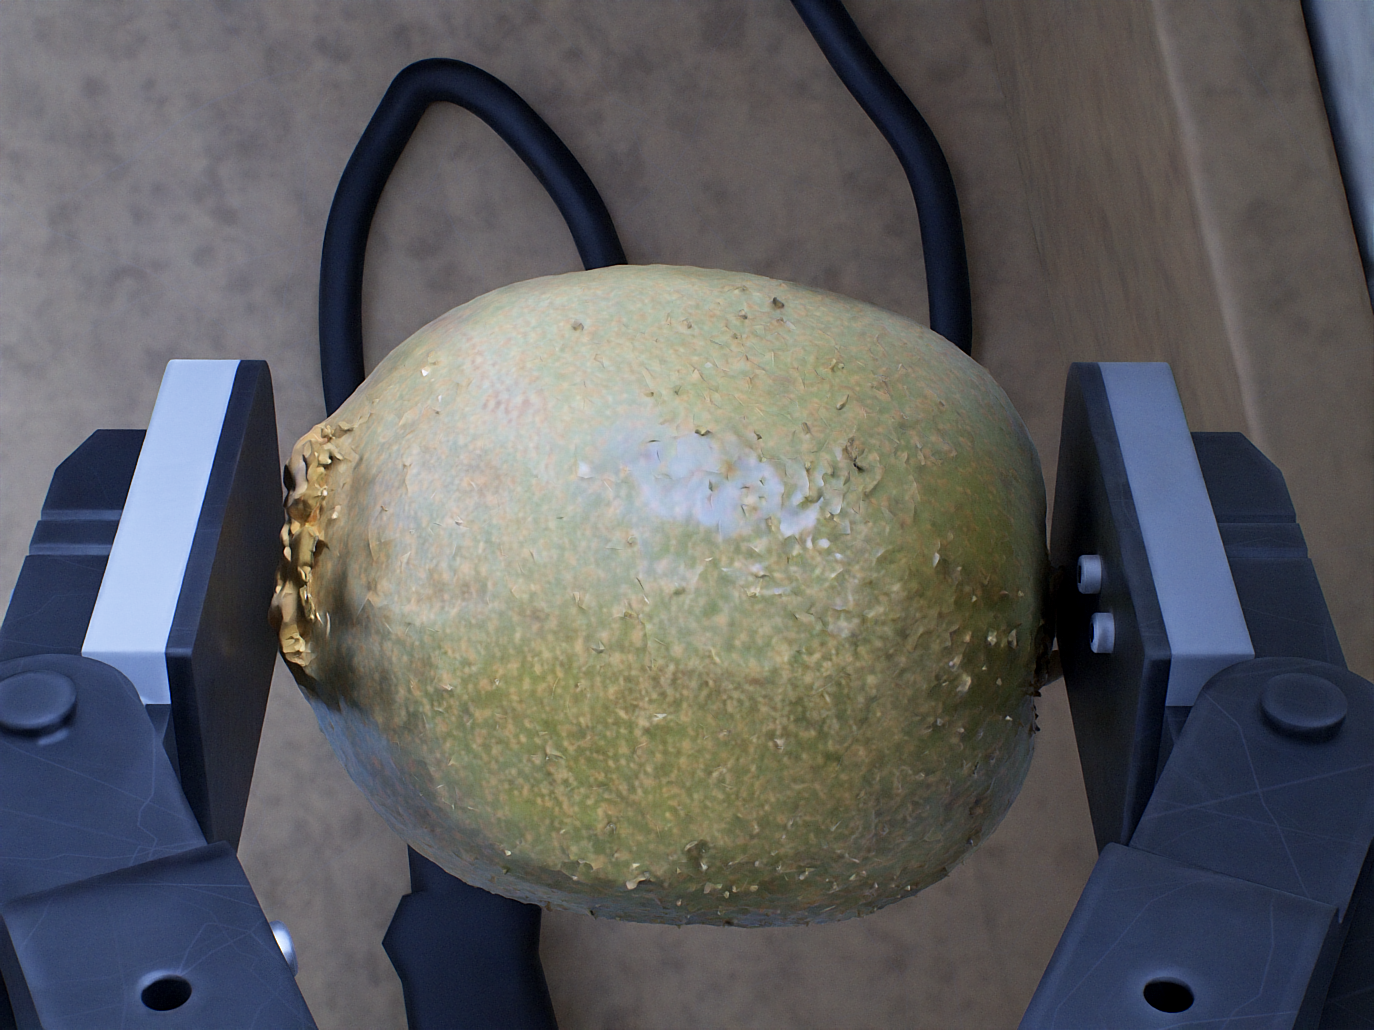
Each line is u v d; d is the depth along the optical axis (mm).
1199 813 149
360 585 179
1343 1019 159
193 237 401
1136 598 167
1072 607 192
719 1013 394
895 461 179
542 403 177
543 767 176
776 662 174
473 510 174
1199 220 319
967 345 400
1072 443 192
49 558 177
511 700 175
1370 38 307
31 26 403
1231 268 316
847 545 176
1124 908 135
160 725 163
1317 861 145
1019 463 189
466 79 399
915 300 406
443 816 181
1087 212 371
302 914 392
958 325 399
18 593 174
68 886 137
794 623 175
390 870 393
